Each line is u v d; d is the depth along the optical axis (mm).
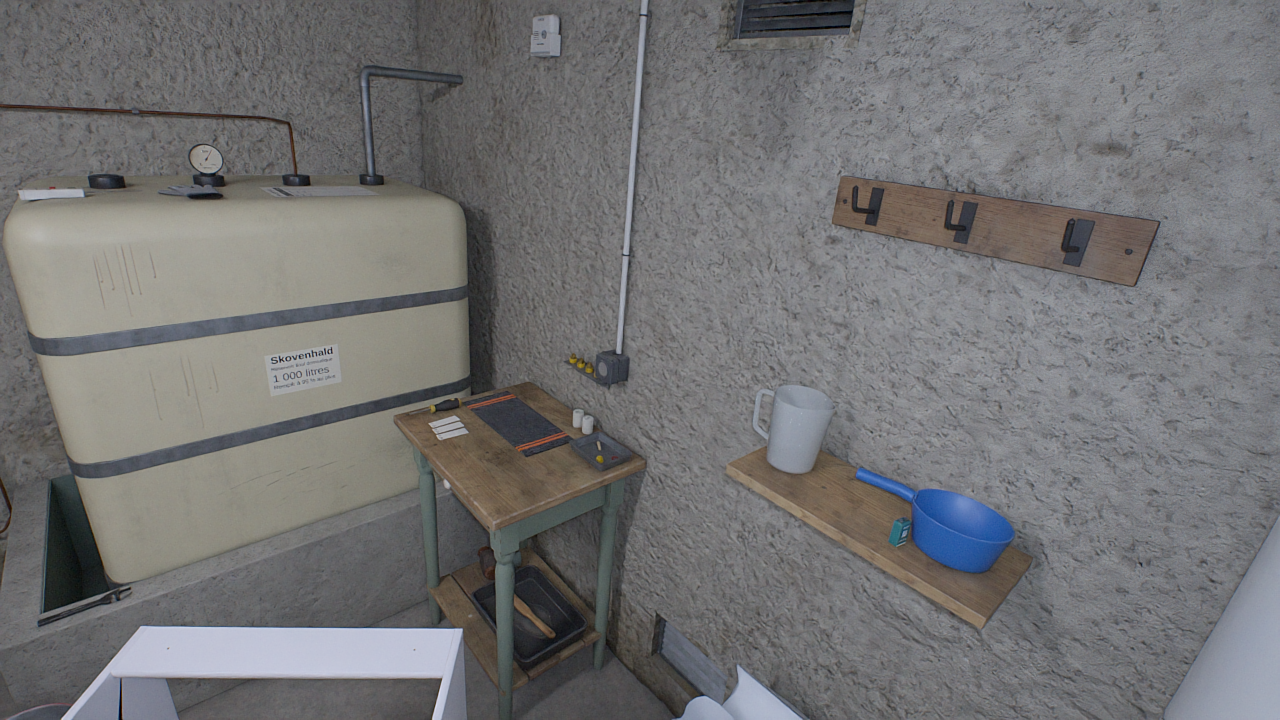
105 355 1458
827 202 1162
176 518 1685
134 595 1607
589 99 1640
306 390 1812
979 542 894
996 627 1060
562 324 1957
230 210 1559
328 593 1969
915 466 1121
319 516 1973
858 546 985
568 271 1873
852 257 1142
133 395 1523
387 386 1983
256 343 1677
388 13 2271
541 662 1836
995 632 1062
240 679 1859
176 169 2004
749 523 1480
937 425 1075
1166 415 824
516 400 2009
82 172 1848
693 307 1486
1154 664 886
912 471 1127
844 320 1180
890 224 1045
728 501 1522
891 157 1049
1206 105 732
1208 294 767
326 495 1966
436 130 2396
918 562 949
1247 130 708
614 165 1607
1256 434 755
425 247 1913
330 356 1826
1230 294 751
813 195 1182
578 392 1951
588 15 1577
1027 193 901
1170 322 803
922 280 1049
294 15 2080
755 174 1278
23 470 1991
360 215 1762
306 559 1877
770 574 1452
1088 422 898
